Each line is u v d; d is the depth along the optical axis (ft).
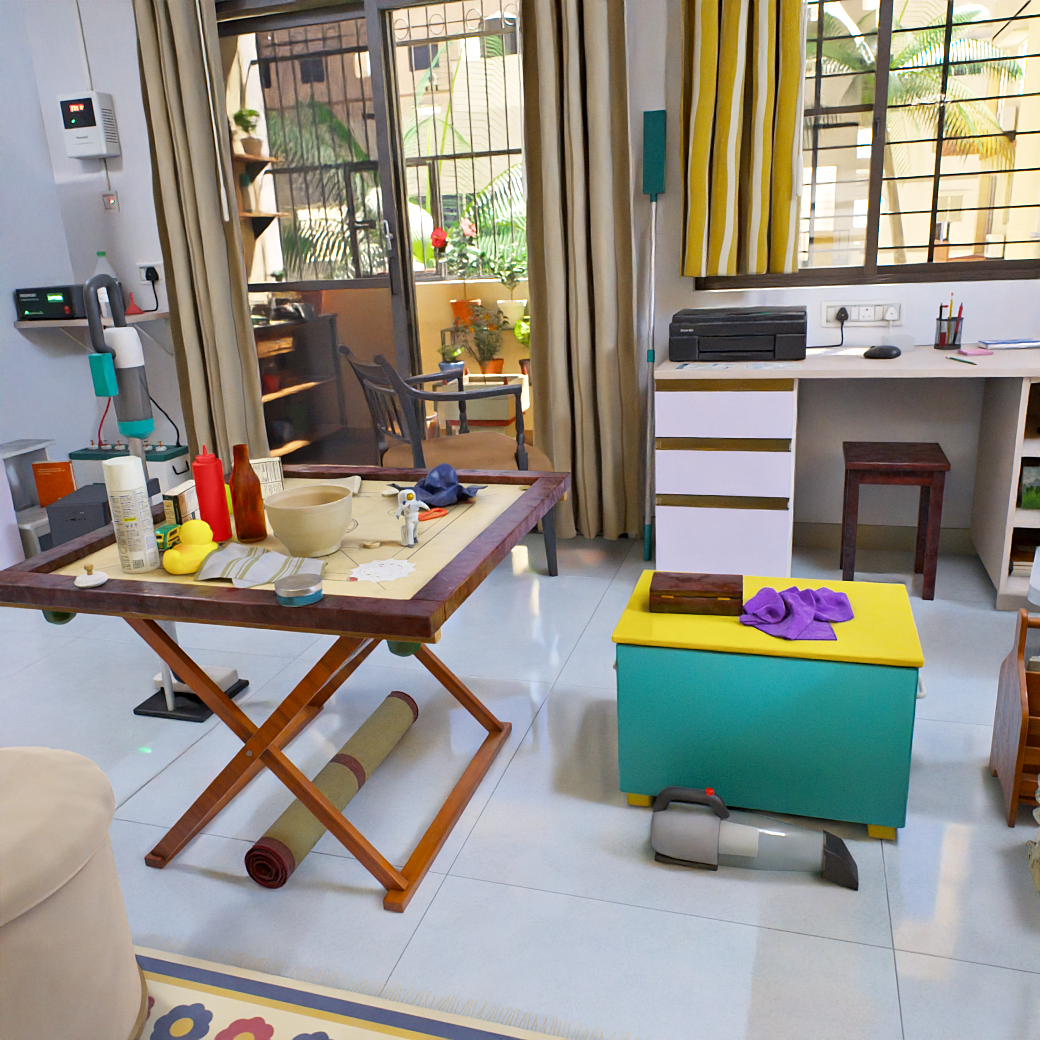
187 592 4.837
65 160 12.700
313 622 4.562
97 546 5.828
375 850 5.526
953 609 9.200
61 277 13.027
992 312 9.877
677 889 5.491
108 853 4.369
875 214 10.079
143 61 11.246
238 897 5.624
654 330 11.003
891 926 5.117
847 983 4.746
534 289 10.917
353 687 8.239
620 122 10.170
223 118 11.413
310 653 8.984
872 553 10.872
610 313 10.501
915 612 9.178
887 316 10.099
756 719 5.789
